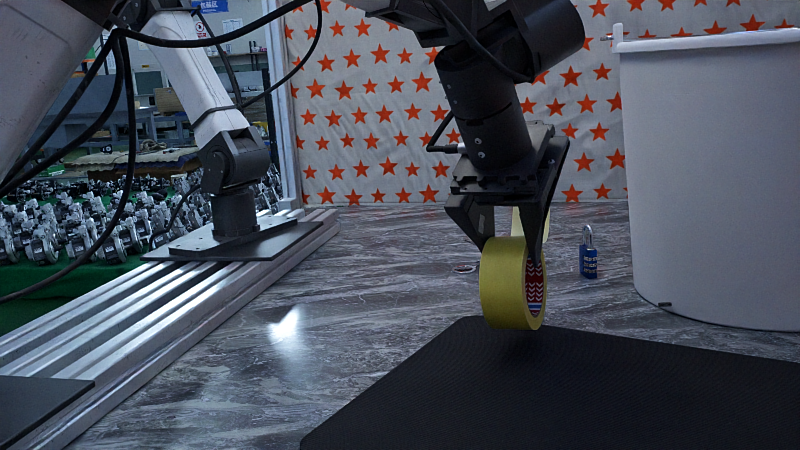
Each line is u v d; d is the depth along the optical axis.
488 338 0.690
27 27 0.444
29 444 0.522
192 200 4.000
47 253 3.552
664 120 0.678
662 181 0.700
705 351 0.627
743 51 0.607
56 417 0.540
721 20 1.159
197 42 0.503
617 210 1.203
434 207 1.333
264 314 0.816
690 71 0.642
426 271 0.936
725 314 0.683
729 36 0.605
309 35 1.338
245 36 13.173
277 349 0.712
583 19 1.214
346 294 0.866
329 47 1.337
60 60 0.455
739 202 0.645
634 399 0.552
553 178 0.605
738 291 0.670
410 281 0.899
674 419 0.518
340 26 1.324
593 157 1.262
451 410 0.555
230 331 0.770
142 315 0.750
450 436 0.517
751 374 0.579
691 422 0.513
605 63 1.218
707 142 0.647
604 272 0.879
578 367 0.614
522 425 0.525
